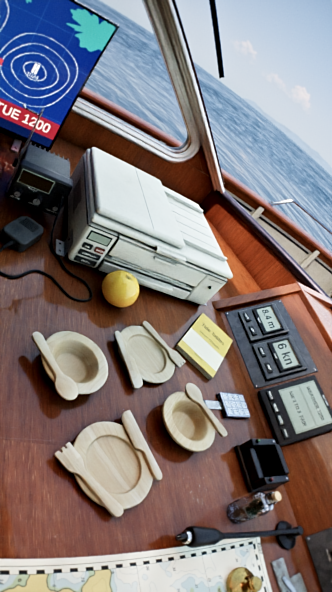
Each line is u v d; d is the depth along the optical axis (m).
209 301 0.989
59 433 0.478
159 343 0.719
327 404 0.751
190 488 0.538
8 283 0.605
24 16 0.710
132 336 0.695
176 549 0.449
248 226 1.319
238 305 0.983
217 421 0.629
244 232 1.332
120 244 0.726
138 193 0.820
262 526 0.561
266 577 0.487
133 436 0.526
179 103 1.161
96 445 0.493
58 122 0.938
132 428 0.535
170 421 0.574
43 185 0.719
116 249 0.734
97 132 1.174
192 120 1.200
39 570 0.338
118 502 0.443
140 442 0.526
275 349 0.864
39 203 0.731
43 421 0.476
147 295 0.832
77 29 0.763
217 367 0.780
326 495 0.634
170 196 0.976
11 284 0.608
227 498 0.564
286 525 0.577
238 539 0.514
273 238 1.247
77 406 0.526
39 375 0.523
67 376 0.509
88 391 0.521
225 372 0.809
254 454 0.628
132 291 0.699
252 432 0.721
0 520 0.354
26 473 0.412
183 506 0.508
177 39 0.942
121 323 0.714
